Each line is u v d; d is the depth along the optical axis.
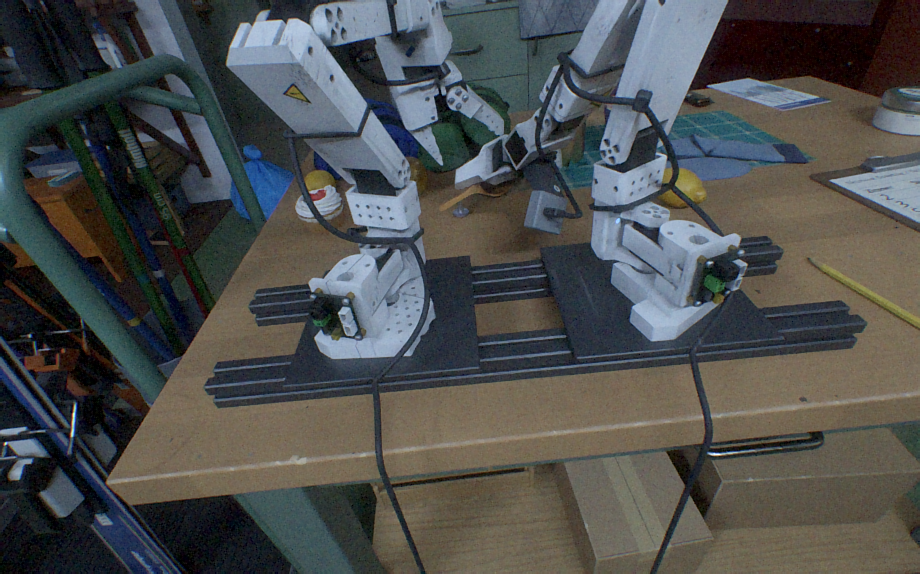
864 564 0.704
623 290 0.387
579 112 0.368
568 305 0.384
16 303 0.784
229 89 3.802
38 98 0.397
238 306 0.496
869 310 0.390
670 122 0.332
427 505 0.855
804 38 1.240
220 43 3.589
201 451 0.346
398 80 0.372
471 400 0.358
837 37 1.176
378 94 4.387
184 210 2.545
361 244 0.360
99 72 0.516
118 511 0.702
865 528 0.744
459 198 0.508
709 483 0.712
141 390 0.673
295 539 0.492
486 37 1.832
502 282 0.436
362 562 0.591
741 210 0.545
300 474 0.340
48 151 2.436
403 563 0.777
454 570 0.759
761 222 0.519
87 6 1.792
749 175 0.616
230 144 0.713
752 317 0.350
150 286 0.626
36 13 0.439
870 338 0.365
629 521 0.673
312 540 0.496
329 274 0.332
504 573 0.748
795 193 0.564
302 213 0.597
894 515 0.755
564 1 1.753
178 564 0.802
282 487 0.350
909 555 0.707
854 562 0.708
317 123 0.280
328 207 0.595
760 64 1.362
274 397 0.371
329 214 0.598
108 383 0.957
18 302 0.782
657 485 0.712
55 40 0.454
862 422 0.338
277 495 0.433
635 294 0.372
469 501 0.849
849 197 0.541
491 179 0.467
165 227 0.634
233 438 0.353
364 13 0.269
